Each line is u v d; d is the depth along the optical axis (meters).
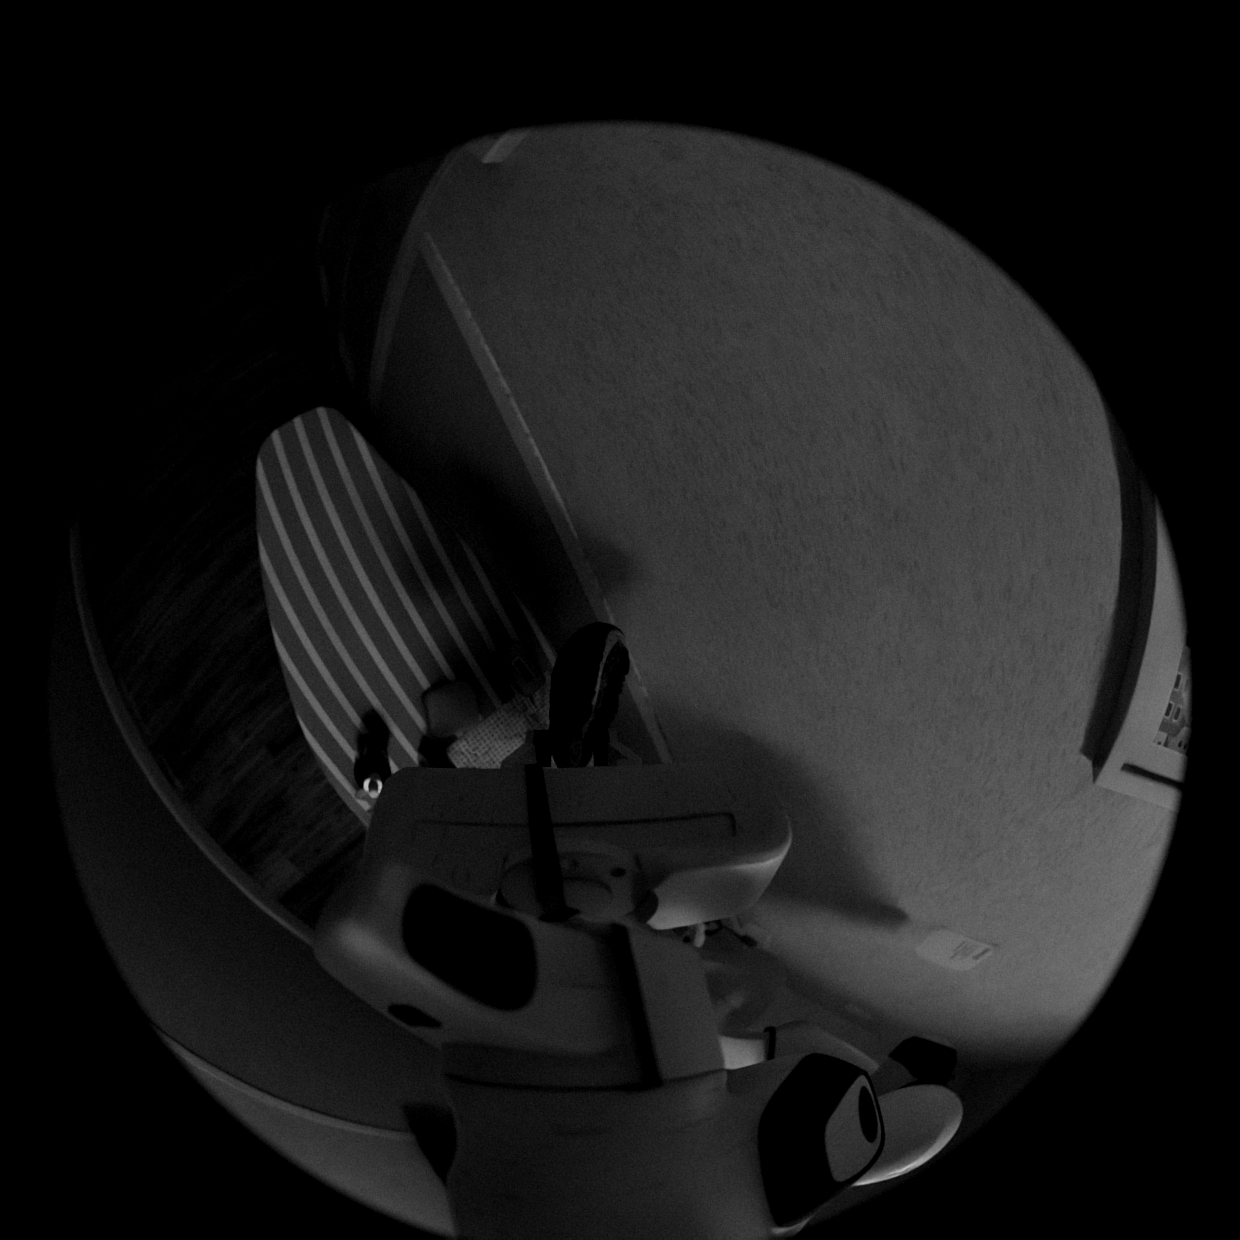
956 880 0.240
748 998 0.380
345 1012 0.725
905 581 0.178
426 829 0.143
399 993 0.051
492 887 0.120
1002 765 0.164
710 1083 0.052
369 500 0.337
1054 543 0.076
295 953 0.750
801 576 0.241
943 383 0.081
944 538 0.140
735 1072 0.090
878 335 0.088
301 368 0.572
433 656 0.431
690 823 0.155
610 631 0.285
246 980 0.412
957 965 0.268
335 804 1.038
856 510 0.178
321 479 0.289
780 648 0.299
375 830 0.134
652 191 0.062
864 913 0.412
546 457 0.360
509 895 0.134
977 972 0.232
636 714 0.594
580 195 0.078
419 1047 0.884
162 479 0.328
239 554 0.682
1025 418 0.052
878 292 0.064
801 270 0.081
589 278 0.159
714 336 0.155
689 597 0.348
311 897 0.968
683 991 0.077
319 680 0.344
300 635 0.320
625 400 0.242
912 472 0.133
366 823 0.402
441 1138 0.388
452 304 0.243
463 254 0.171
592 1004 0.062
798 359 0.134
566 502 0.390
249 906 0.685
